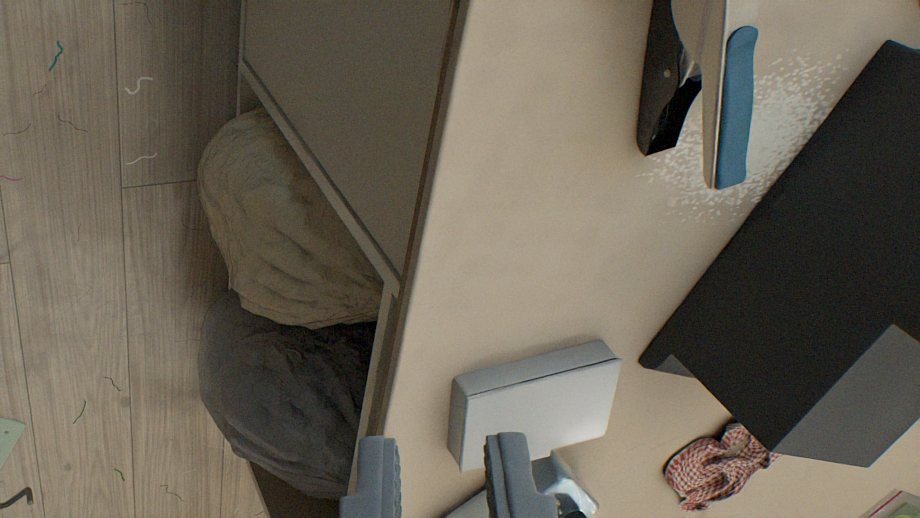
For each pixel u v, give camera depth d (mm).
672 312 616
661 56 473
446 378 612
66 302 1526
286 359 1287
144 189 1422
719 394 575
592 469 710
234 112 1371
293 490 1446
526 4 455
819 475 781
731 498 776
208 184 1221
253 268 1161
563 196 535
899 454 786
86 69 1284
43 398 1647
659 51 473
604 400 622
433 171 510
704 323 592
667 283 598
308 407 1257
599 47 478
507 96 486
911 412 540
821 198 532
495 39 463
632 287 594
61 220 1427
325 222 1085
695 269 595
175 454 1806
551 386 602
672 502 761
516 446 265
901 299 484
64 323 1552
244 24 1197
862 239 507
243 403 1298
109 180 1400
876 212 502
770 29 493
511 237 547
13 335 1546
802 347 530
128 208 1437
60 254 1465
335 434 1241
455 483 686
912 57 497
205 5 1262
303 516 1405
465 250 546
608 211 550
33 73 1272
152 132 1364
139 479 1830
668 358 615
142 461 1800
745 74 434
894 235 492
